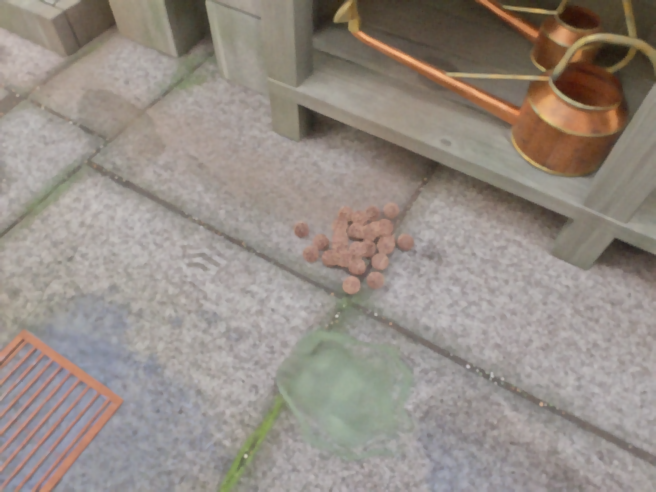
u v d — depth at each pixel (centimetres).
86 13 120.2
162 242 91.7
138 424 73.7
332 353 79.9
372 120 89.6
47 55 122.2
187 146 105.1
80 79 117.2
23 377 77.4
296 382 77.8
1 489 68.0
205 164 102.3
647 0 102.4
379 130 90.2
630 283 87.6
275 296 85.7
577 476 70.1
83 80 116.9
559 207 81.3
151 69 119.2
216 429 73.4
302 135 105.0
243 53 107.1
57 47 120.1
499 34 104.4
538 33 96.7
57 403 74.8
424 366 79.1
